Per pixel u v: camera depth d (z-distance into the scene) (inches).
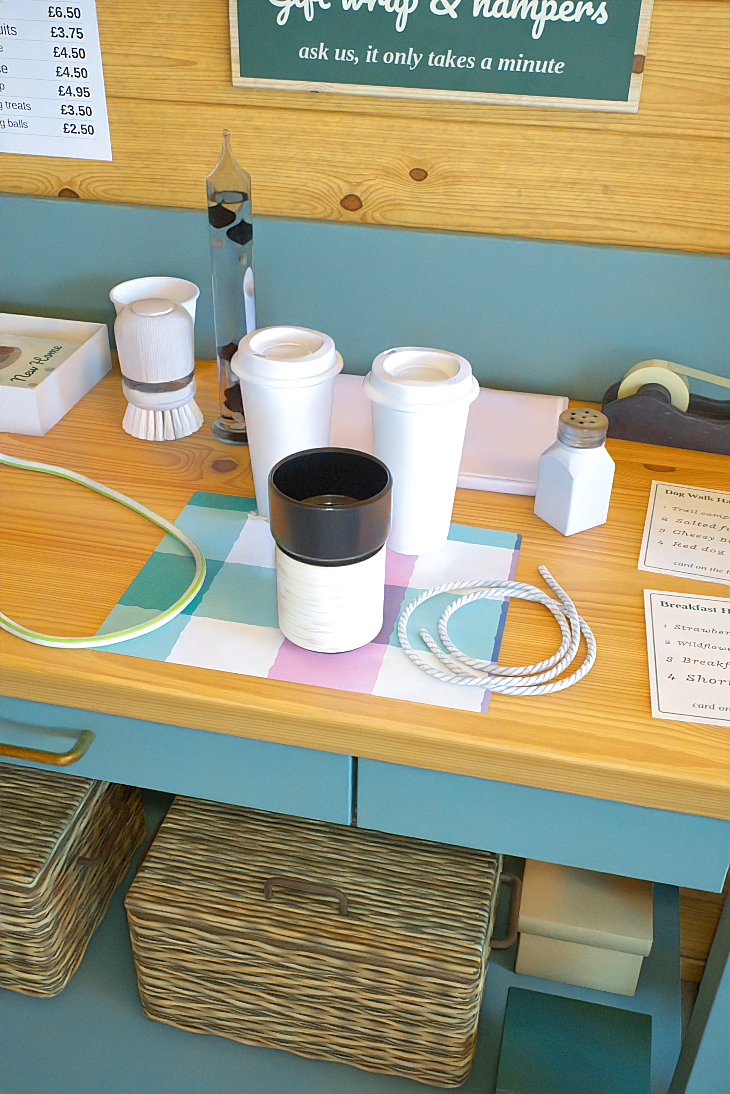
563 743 28.04
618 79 38.16
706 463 40.48
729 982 32.24
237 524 36.21
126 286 44.67
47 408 41.37
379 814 31.77
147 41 41.54
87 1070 47.09
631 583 34.00
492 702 29.30
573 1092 42.15
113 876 53.99
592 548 35.61
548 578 33.78
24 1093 46.19
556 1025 44.49
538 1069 42.91
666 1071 47.50
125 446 40.81
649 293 41.64
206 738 31.53
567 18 37.49
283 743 29.52
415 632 31.68
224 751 31.66
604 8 37.08
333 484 30.80
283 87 40.81
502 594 33.10
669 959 52.19
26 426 41.16
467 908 44.52
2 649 30.80
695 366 42.78
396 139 41.47
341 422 41.67
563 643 31.09
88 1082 46.64
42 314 47.96
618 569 34.63
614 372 43.64
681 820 29.33
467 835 31.44
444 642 31.02
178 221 44.25
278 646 31.05
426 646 31.16
